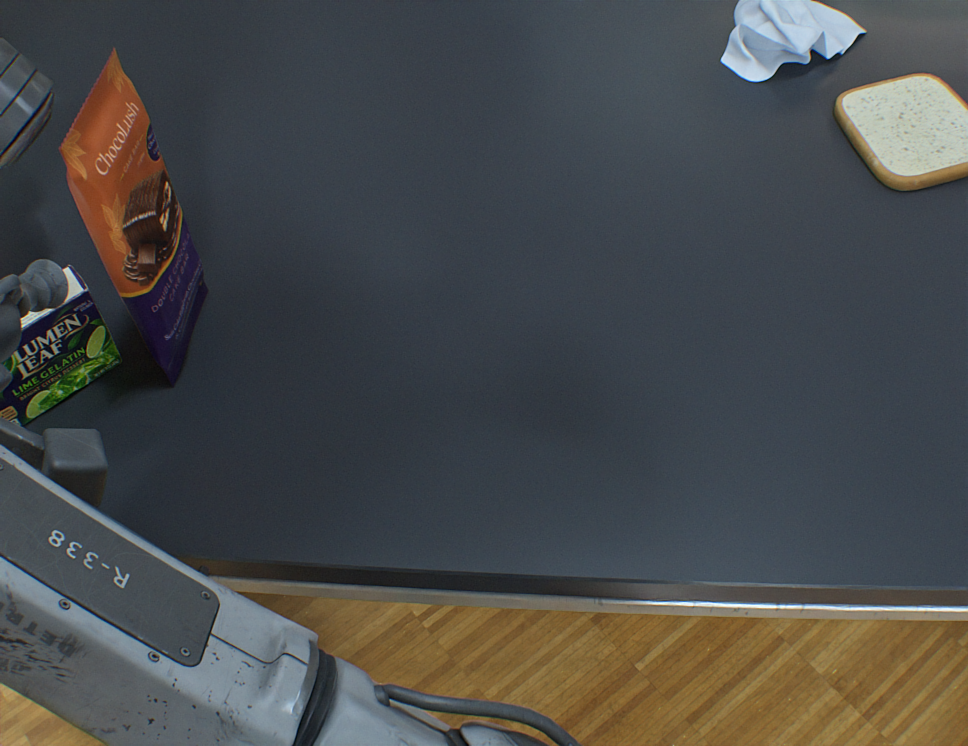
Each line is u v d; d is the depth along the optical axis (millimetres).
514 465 658
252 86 861
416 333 716
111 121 581
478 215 770
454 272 743
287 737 393
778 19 827
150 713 390
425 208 776
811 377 681
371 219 773
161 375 708
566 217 765
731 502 636
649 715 1337
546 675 1375
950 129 781
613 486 647
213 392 699
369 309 729
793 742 1305
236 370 707
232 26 907
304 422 683
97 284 755
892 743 1294
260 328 725
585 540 628
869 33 864
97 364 700
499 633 1410
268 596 1454
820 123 806
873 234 744
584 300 724
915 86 808
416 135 818
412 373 699
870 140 777
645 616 1411
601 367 694
